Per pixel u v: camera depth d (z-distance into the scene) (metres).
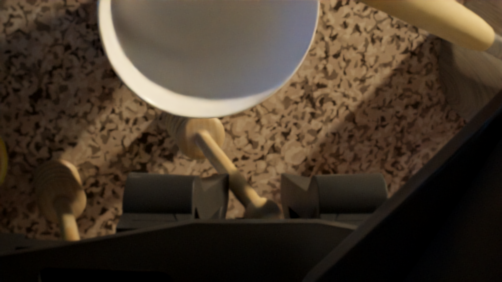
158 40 0.347
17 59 0.343
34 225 0.361
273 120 0.388
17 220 0.358
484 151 0.080
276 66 0.330
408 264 0.085
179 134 0.347
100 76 0.357
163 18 0.349
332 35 0.388
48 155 0.356
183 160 0.378
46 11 0.343
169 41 0.349
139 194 0.228
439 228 0.084
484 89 0.381
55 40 0.347
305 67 0.387
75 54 0.351
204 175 0.383
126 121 0.365
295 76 0.387
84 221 0.368
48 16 0.344
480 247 0.070
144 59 0.331
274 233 0.188
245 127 0.384
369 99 0.402
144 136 0.369
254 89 0.328
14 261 0.187
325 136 0.399
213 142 0.337
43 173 0.348
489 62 0.377
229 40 0.353
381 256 0.085
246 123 0.384
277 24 0.339
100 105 0.359
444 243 0.078
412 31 0.402
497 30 0.380
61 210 0.321
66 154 0.359
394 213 0.083
